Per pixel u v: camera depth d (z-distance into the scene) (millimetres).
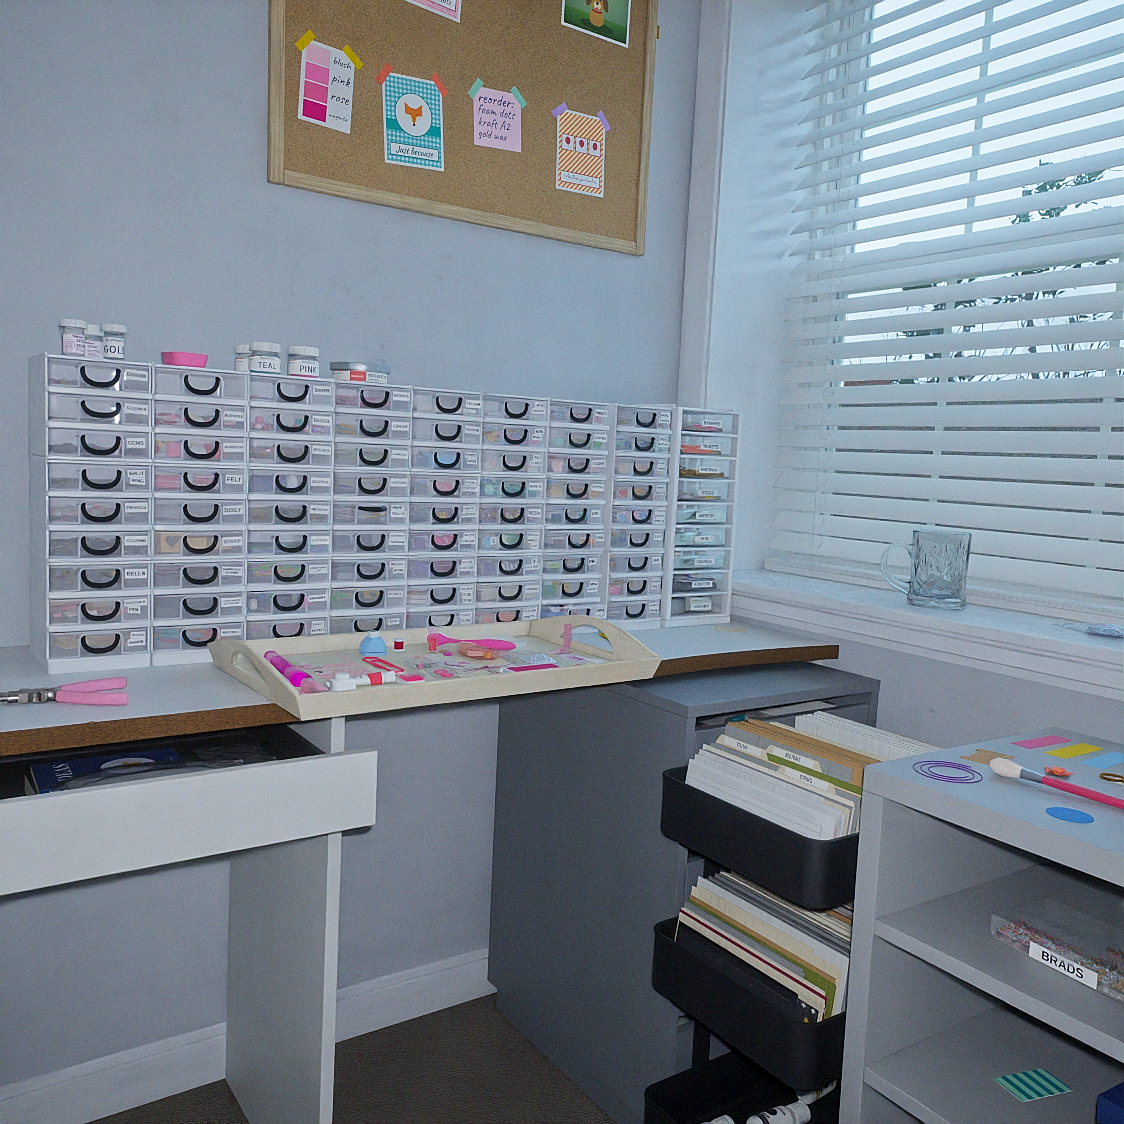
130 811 1028
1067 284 1612
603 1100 1623
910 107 1854
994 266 1716
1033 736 1274
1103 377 1596
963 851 1191
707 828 1296
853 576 1954
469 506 1583
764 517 2143
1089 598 1653
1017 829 967
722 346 2021
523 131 1787
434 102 1684
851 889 1187
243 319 1556
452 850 1879
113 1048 1569
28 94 1367
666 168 1988
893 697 1659
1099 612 1568
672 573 1827
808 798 1239
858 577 1944
